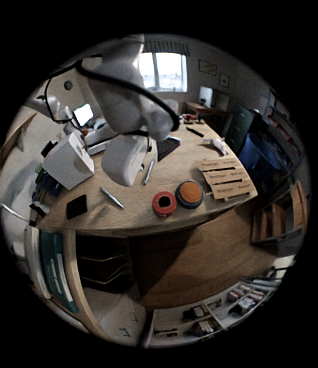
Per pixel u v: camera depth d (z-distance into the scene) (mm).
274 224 452
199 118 472
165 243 1001
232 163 311
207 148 382
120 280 614
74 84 495
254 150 619
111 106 80
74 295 120
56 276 122
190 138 423
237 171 292
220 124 1824
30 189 345
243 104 924
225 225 998
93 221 271
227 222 1010
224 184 272
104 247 888
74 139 246
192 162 346
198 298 585
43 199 346
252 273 525
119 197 304
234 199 261
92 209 291
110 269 560
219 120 1601
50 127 485
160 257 928
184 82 1022
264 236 584
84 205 288
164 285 752
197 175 317
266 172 584
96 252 645
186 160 353
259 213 950
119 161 133
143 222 261
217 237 948
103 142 413
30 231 149
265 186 977
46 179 257
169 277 799
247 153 748
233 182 291
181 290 692
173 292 690
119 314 216
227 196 252
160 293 697
